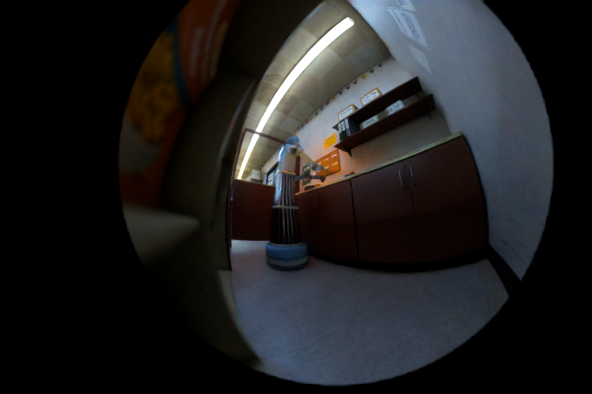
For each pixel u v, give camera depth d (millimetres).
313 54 1508
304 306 376
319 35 1243
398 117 1178
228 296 195
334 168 1887
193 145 134
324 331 195
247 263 822
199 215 116
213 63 116
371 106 1431
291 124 3146
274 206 1156
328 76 2002
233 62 203
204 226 117
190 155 126
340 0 689
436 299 219
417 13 195
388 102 1363
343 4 755
